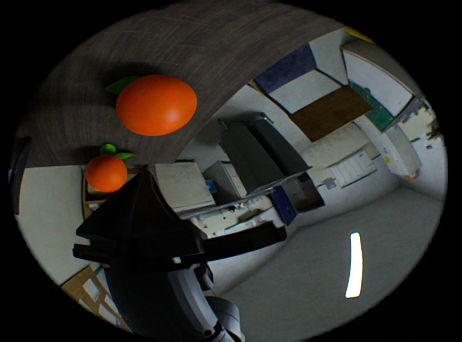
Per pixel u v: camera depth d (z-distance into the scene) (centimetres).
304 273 113.8
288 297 71.7
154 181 10.6
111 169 18.2
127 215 7.2
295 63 30.5
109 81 8.0
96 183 16.3
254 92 91.9
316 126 42.8
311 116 43.0
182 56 9.3
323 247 164.1
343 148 260.3
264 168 93.7
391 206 117.5
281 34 6.4
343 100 32.6
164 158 34.0
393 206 111.3
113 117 14.4
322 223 286.5
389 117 53.5
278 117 142.4
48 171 25.1
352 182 247.2
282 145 105.0
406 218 56.3
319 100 39.0
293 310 43.3
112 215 5.7
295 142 251.1
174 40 6.1
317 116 41.5
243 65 13.5
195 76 13.8
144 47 5.5
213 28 5.2
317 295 53.9
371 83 40.8
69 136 10.9
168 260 5.9
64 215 36.3
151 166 134.0
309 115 43.4
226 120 122.6
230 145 116.9
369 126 132.7
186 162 172.6
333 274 78.2
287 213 319.8
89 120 11.6
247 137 106.9
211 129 129.8
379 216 127.6
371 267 44.2
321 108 39.6
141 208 5.7
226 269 152.5
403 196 100.7
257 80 40.0
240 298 96.5
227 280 137.8
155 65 9.3
